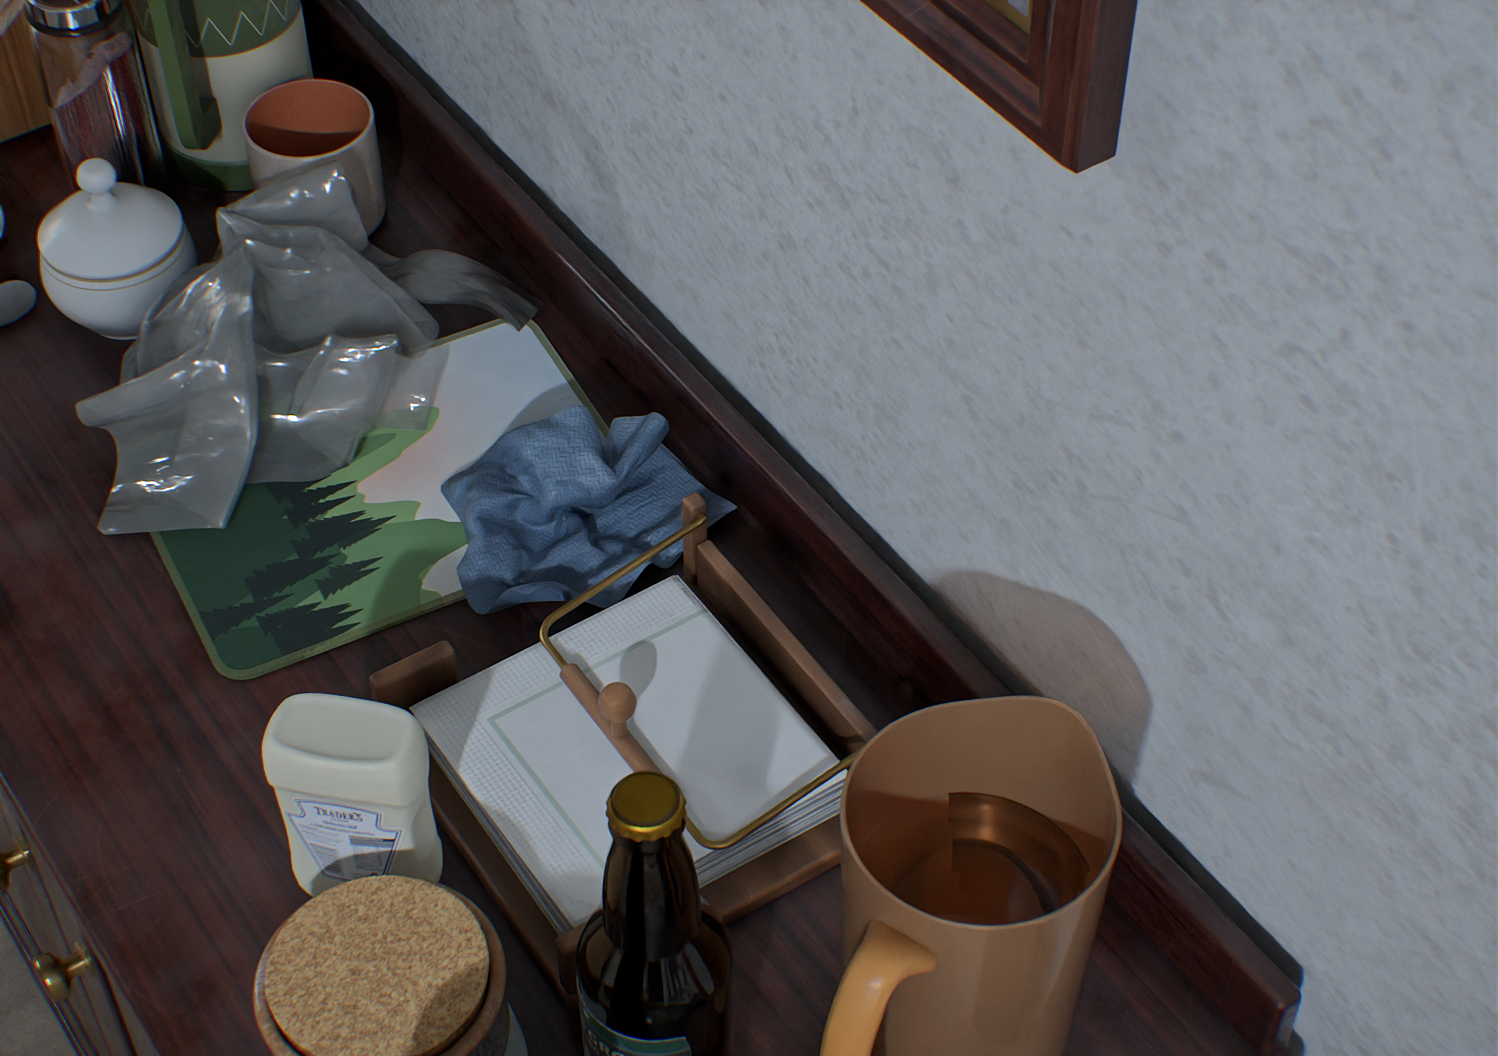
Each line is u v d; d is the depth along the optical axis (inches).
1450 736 36.49
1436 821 37.77
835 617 50.56
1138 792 45.70
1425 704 36.68
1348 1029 42.86
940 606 49.49
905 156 42.83
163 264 54.83
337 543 51.89
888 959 36.69
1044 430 42.84
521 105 57.00
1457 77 30.35
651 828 36.01
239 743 48.37
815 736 46.53
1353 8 31.42
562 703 47.11
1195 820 44.29
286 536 52.04
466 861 46.40
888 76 42.14
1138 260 38.07
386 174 60.59
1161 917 44.16
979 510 46.23
